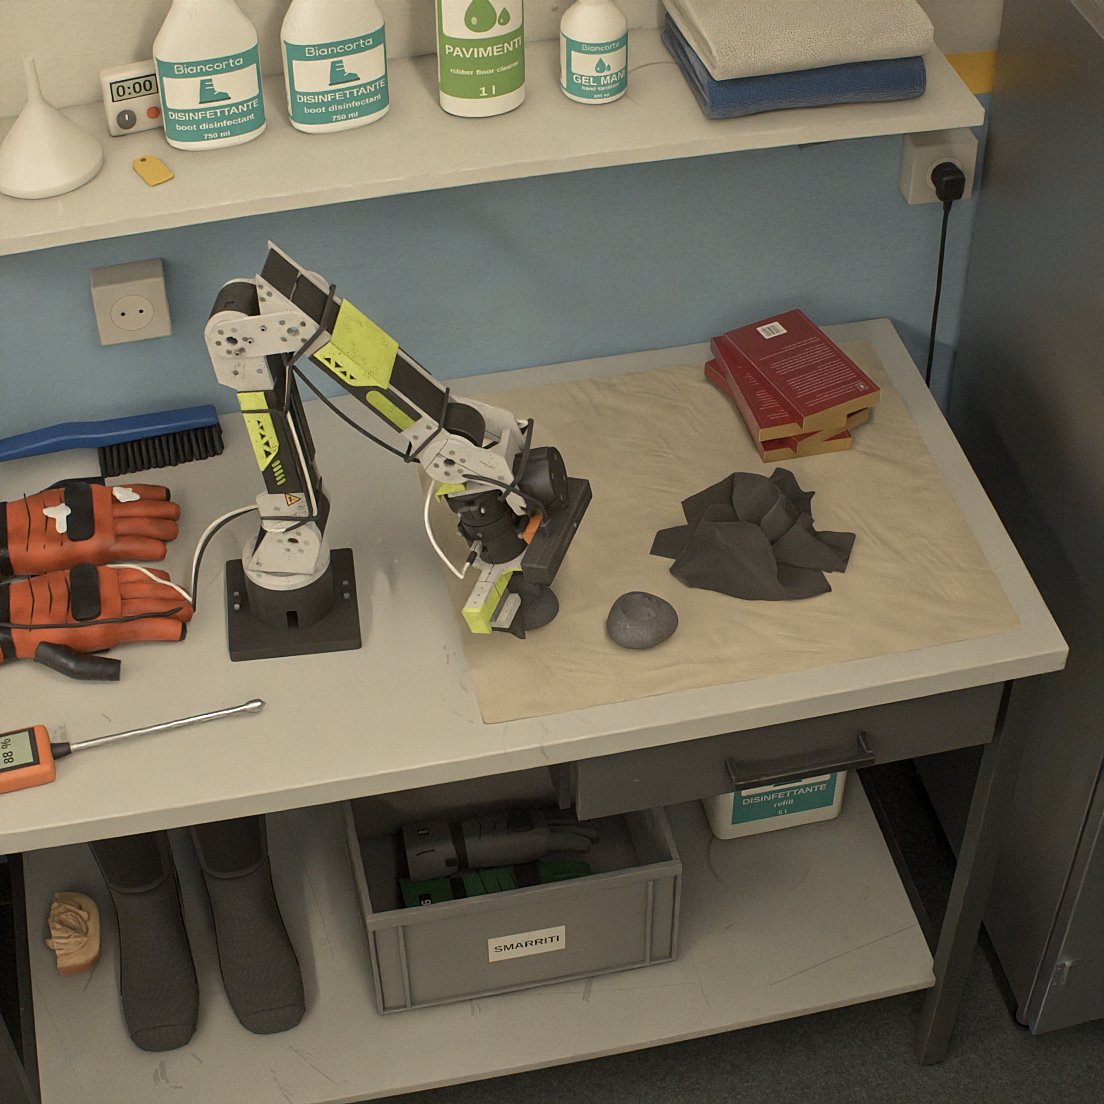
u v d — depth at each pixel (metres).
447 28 2.009
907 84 2.078
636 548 2.281
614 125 2.069
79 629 2.129
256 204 1.983
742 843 2.825
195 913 2.740
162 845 2.522
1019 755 2.316
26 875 2.784
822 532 2.289
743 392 2.388
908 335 2.620
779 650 2.166
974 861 2.445
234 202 1.976
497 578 2.095
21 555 2.220
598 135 2.055
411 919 2.482
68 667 2.115
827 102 2.080
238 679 2.143
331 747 2.074
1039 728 2.529
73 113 2.108
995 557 2.267
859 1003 2.870
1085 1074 2.768
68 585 2.171
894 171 2.432
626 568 2.257
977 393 2.567
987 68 2.354
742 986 2.651
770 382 2.373
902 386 2.485
